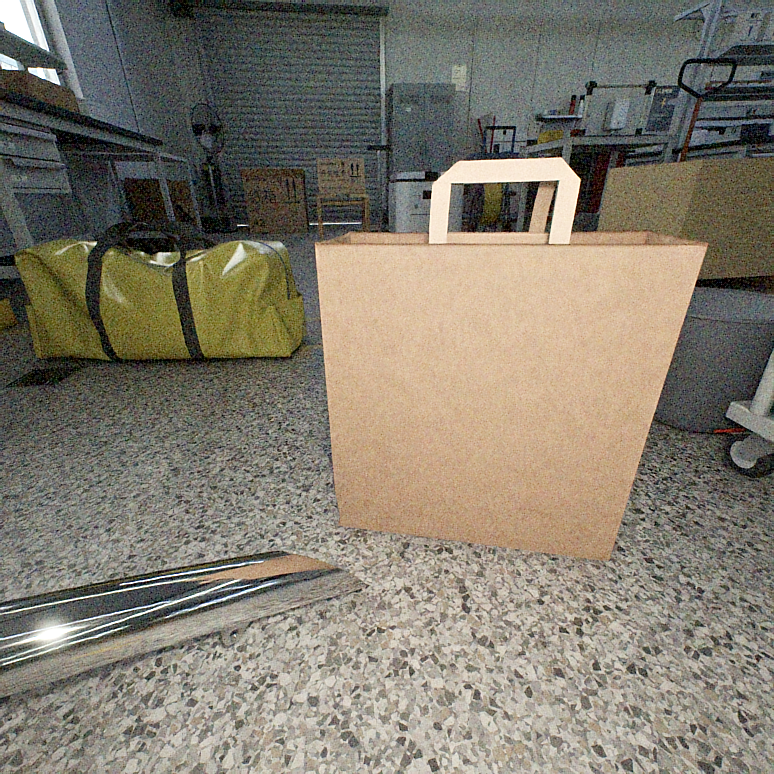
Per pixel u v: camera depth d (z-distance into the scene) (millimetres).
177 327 1177
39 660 287
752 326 737
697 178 1719
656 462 774
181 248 1196
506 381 486
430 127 6034
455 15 5901
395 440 550
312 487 720
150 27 5041
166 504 687
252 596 388
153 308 1153
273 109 6042
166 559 585
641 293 417
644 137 2693
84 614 308
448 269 447
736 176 1737
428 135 6074
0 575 568
